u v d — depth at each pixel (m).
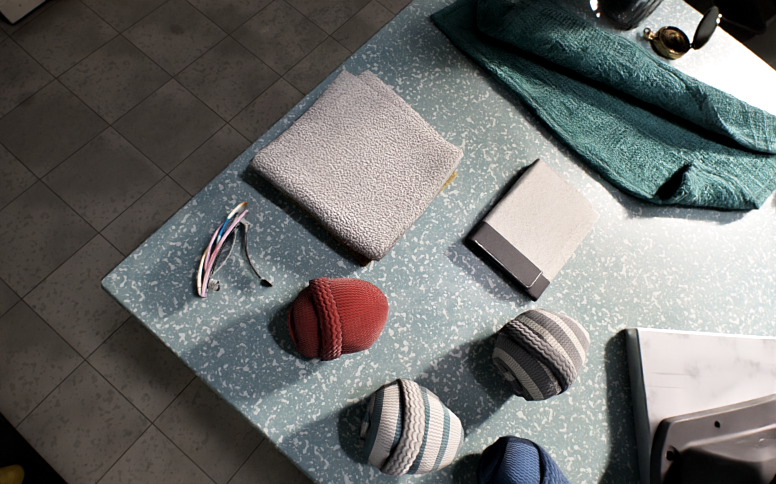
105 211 1.183
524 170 0.367
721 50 0.445
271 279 0.310
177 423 1.048
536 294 0.325
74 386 1.043
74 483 0.982
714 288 0.356
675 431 0.290
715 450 0.273
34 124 1.232
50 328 1.075
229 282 0.306
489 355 0.314
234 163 0.334
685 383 0.310
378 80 0.340
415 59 0.388
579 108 0.391
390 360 0.304
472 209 0.349
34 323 1.074
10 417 1.004
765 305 0.358
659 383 0.308
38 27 1.330
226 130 1.307
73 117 1.255
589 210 0.349
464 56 0.397
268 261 0.314
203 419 1.058
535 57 0.403
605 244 0.356
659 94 0.380
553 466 0.251
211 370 0.286
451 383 0.305
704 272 0.360
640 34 0.436
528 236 0.333
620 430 0.310
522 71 0.394
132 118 1.278
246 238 0.307
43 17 1.343
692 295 0.352
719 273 0.362
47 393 1.031
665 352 0.316
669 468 0.282
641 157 0.383
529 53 0.403
